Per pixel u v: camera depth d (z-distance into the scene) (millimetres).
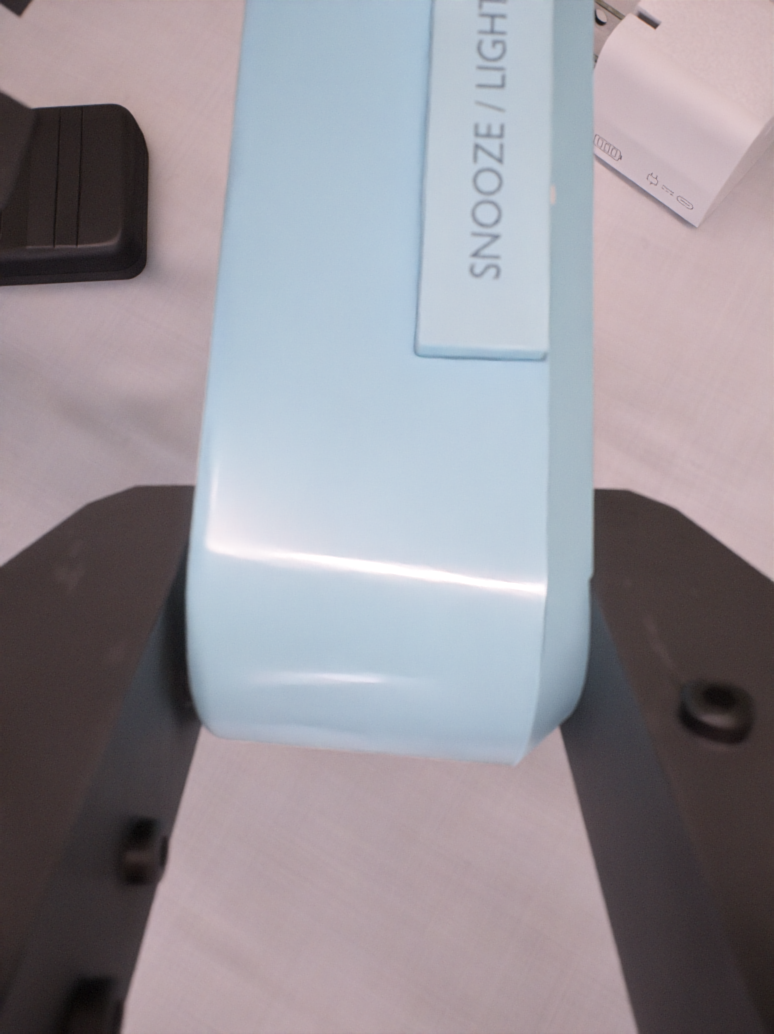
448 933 248
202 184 303
